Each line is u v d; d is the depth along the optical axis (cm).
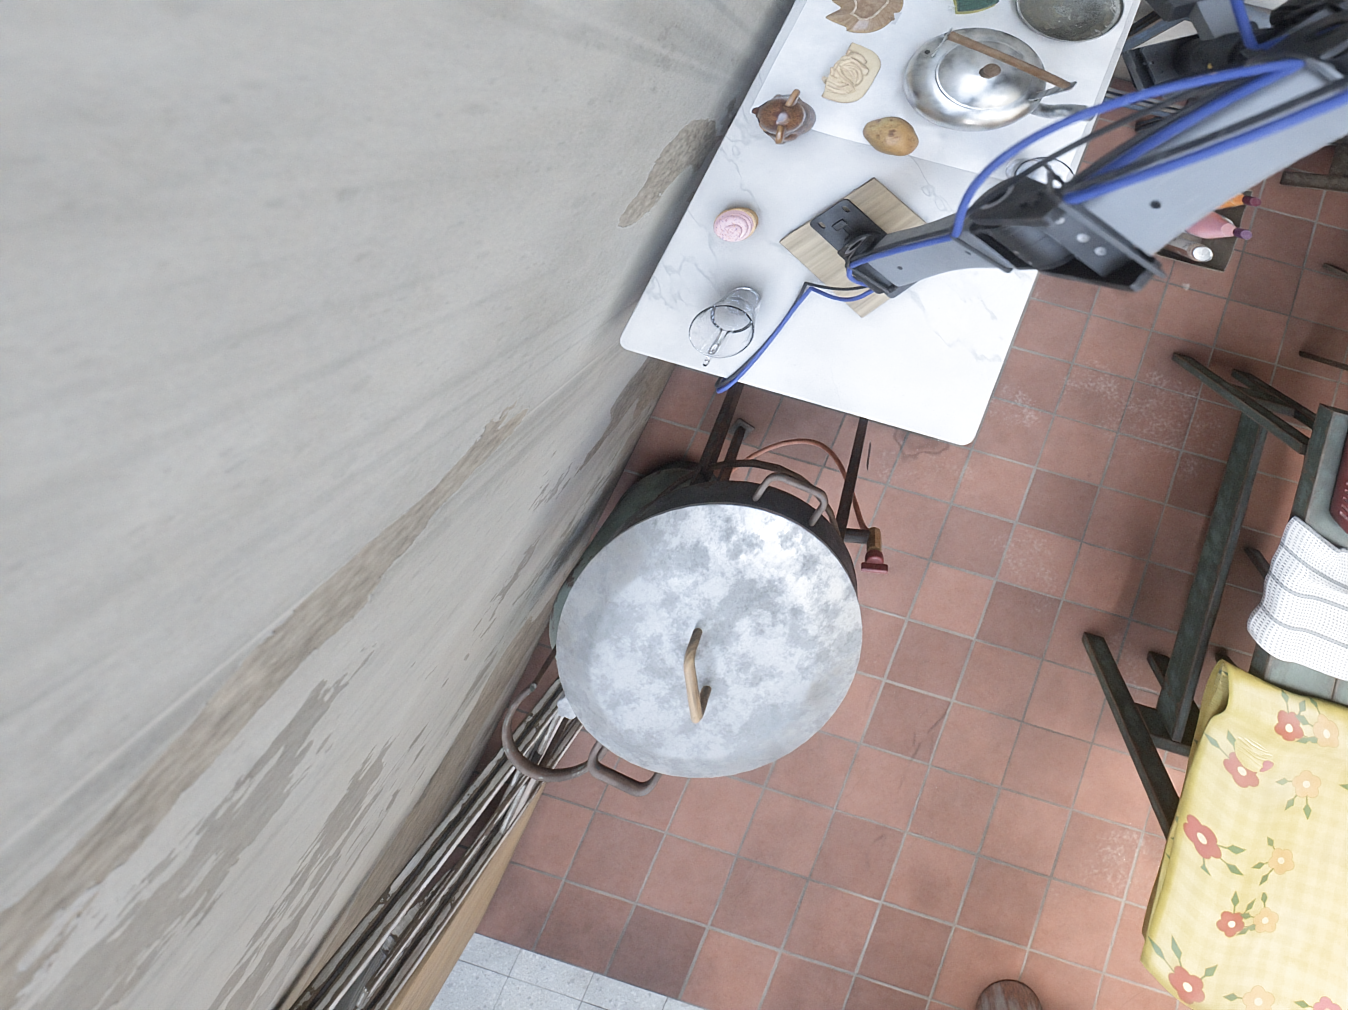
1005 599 123.1
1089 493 127.6
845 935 110.7
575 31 32.8
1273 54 27.8
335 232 23.0
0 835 20.7
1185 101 147.1
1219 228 111.9
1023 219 27.5
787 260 65.4
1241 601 123.6
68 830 23.5
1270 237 140.1
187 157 16.7
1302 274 138.4
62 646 19.7
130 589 21.3
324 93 19.9
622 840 113.4
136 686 23.6
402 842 82.3
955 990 109.2
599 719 60.1
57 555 18.2
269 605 29.5
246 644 29.1
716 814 114.5
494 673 91.1
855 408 62.2
